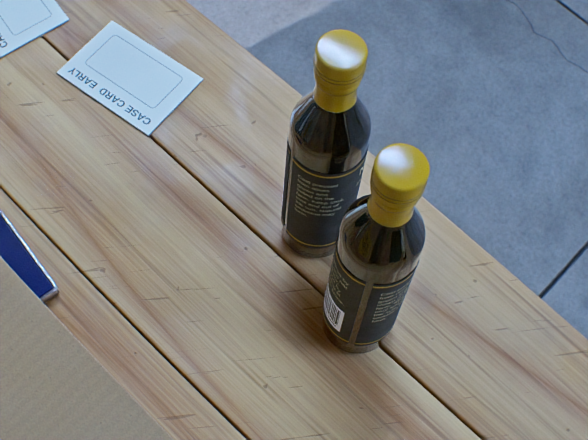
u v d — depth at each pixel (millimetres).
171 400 826
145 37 999
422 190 623
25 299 525
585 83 1982
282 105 967
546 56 2009
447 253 900
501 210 1835
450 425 825
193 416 820
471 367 850
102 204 909
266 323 862
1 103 956
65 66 975
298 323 863
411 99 1941
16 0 1013
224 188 921
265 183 926
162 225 901
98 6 1016
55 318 520
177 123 952
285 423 821
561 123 1932
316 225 828
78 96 963
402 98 1941
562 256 1796
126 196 913
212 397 829
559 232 1818
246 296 873
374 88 1950
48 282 858
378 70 1970
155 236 896
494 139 1907
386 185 612
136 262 883
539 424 828
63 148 935
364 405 831
